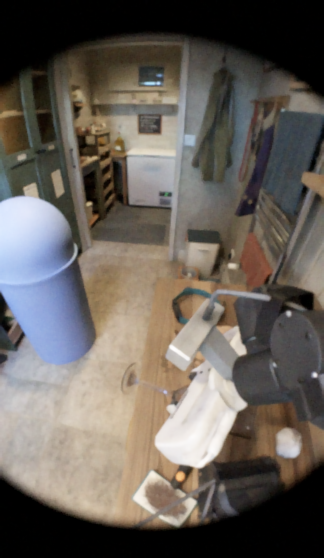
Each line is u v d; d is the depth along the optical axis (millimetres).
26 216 904
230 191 1910
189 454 193
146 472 356
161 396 468
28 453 1025
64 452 1051
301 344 131
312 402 114
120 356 1523
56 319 1191
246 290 745
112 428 1164
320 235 732
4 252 881
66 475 964
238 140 1640
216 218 2090
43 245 942
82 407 1246
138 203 3617
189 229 2152
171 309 669
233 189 1896
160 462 370
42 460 1007
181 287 750
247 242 1223
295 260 896
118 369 1447
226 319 643
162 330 607
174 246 2346
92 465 1013
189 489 334
